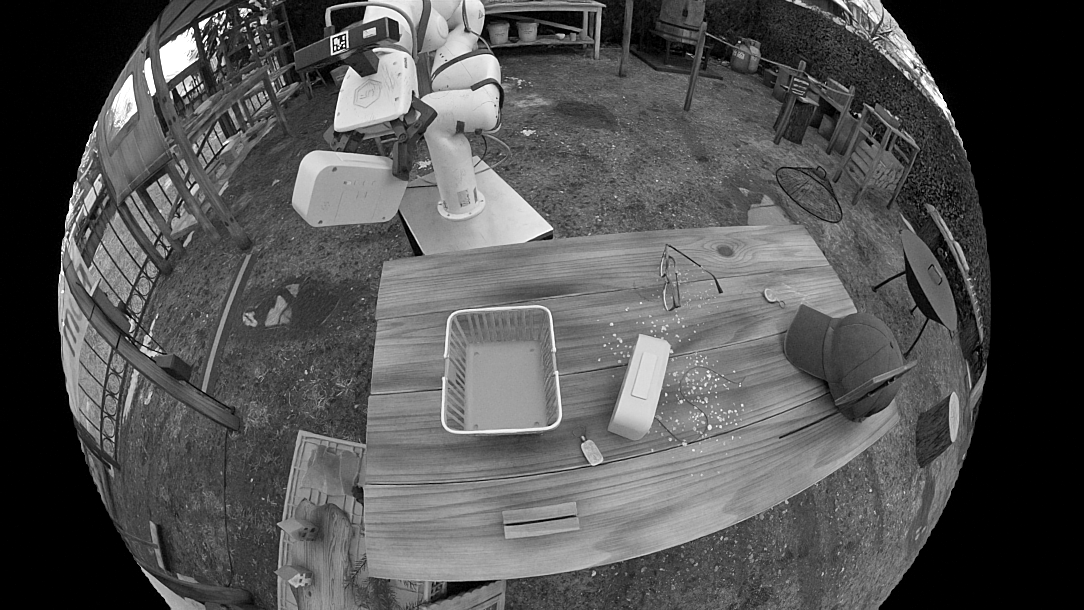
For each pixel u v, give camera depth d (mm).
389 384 495
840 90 2160
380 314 569
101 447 635
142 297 1514
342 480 641
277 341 1418
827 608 546
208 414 976
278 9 2638
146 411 1125
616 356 510
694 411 452
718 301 560
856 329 384
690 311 550
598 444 437
